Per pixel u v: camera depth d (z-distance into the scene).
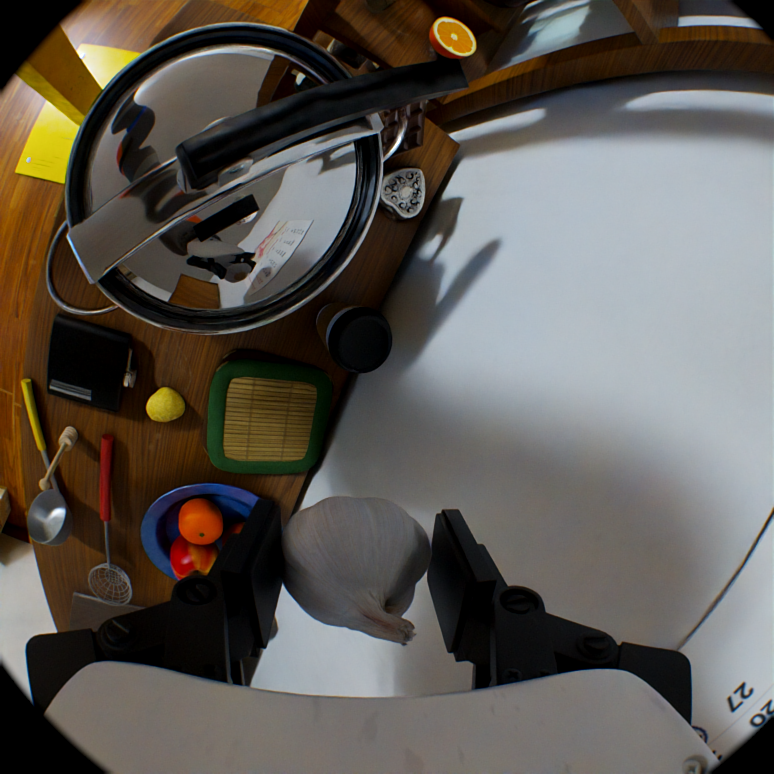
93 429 0.312
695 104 0.172
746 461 0.127
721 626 0.102
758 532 0.109
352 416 0.458
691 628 0.117
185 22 0.197
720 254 0.159
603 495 0.192
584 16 0.295
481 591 0.074
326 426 0.474
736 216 0.150
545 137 0.314
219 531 0.388
